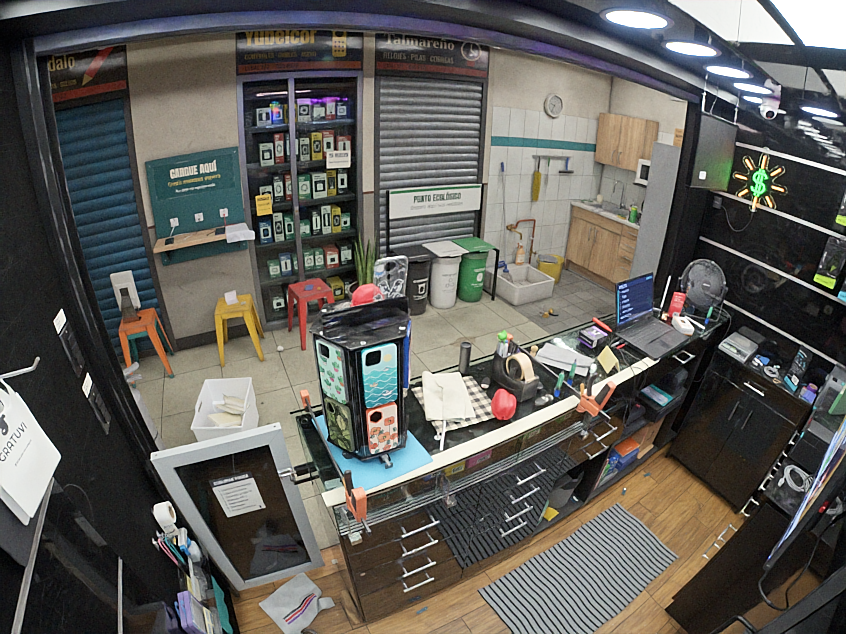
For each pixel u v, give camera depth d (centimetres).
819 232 133.8
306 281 332.7
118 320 272.5
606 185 460.8
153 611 66.2
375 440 96.0
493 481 121.7
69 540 47.0
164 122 230.9
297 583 152.1
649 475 210.7
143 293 276.3
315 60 264.0
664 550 163.6
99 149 215.6
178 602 82.0
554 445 131.4
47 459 41.6
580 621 136.7
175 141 241.3
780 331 161.8
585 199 466.6
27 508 34.6
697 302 176.1
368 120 307.0
